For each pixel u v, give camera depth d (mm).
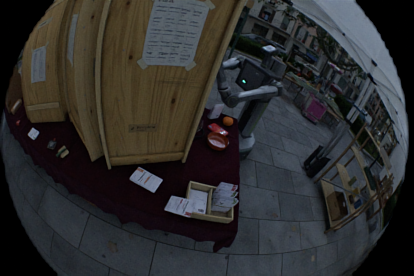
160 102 516
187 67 458
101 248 813
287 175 2024
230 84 3665
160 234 1104
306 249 1212
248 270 1003
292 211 1597
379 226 1413
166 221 591
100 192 538
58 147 571
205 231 609
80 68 342
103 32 271
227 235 636
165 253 991
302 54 5312
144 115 528
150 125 568
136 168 678
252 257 1113
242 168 1895
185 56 429
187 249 1069
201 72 490
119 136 547
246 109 1788
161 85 473
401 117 822
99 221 978
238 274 963
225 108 2772
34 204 662
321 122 4214
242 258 1094
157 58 403
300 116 3779
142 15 293
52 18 233
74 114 610
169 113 563
